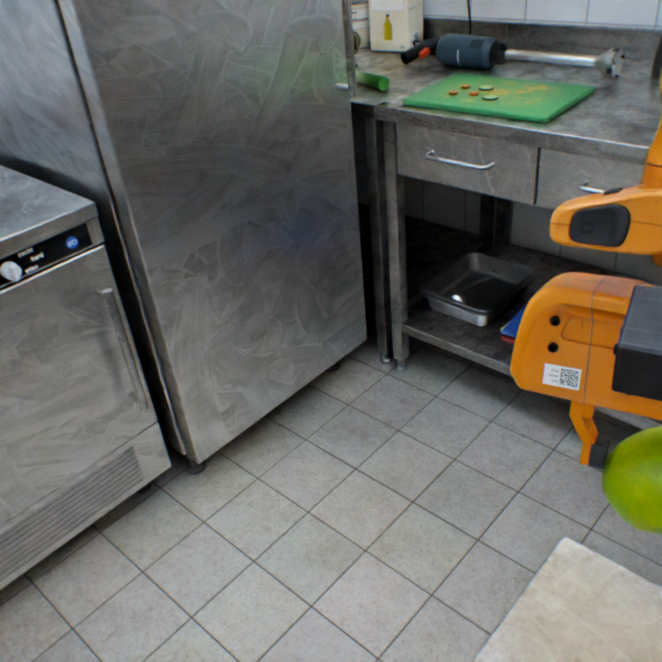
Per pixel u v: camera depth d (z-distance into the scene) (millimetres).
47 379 1483
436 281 2235
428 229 2715
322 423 2107
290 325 1911
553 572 587
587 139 1457
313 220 1839
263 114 1587
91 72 1252
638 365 303
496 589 1572
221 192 1569
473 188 1733
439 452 1956
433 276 2238
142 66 1321
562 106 1605
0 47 1452
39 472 1546
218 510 1855
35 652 1549
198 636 1545
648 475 406
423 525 1745
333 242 1933
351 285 2065
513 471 1869
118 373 1621
